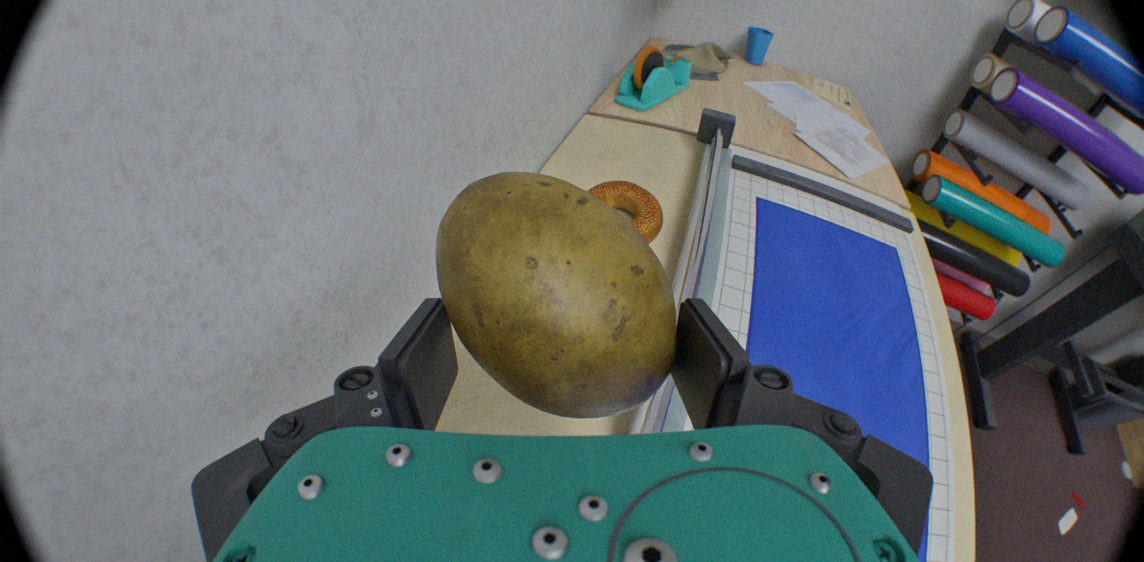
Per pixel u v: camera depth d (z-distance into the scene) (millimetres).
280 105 135
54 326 52
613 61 654
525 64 360
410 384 81
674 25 854
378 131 212
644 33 825
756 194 419
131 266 82
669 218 420
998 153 516
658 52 543
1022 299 843
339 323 229
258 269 154
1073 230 414
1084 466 635
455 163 312
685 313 111
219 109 104
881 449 57
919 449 218
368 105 194
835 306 316
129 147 70
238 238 136
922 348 278
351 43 159
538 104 425
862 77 712
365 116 196
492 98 328
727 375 82
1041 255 515
